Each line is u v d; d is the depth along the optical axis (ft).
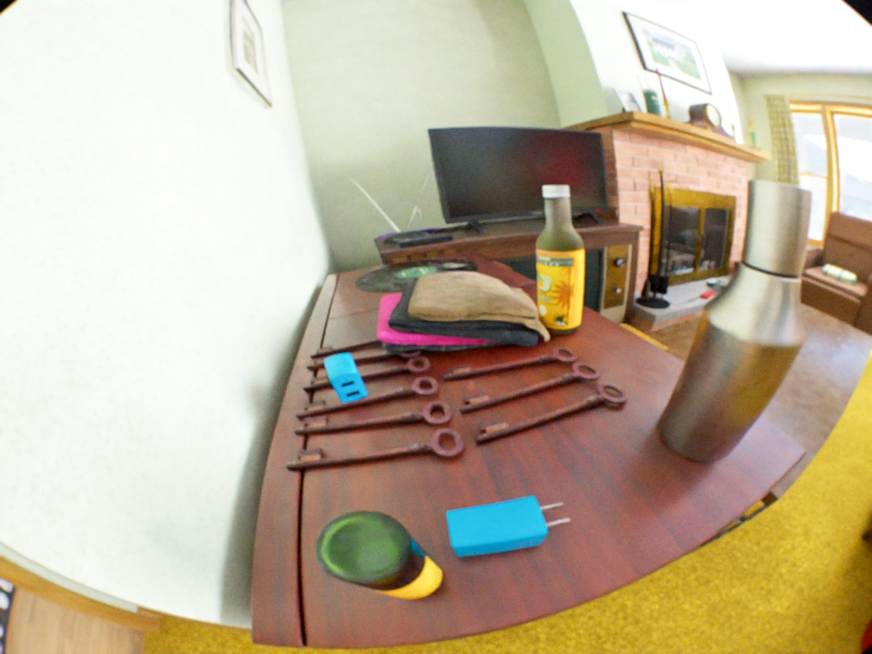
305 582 0.420
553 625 1.254
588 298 3.829
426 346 1.222
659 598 1.186
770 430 0.524
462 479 0.665
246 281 1.232
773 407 1.315
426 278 1.623
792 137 2.952
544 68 3.292
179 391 0.628
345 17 2.297
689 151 3.269
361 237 4.566
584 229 3.225
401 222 4.558
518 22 2.641
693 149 3.251
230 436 0.788
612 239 3.401
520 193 3.421
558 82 3.334
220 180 1.037
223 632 1.140
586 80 2.817
